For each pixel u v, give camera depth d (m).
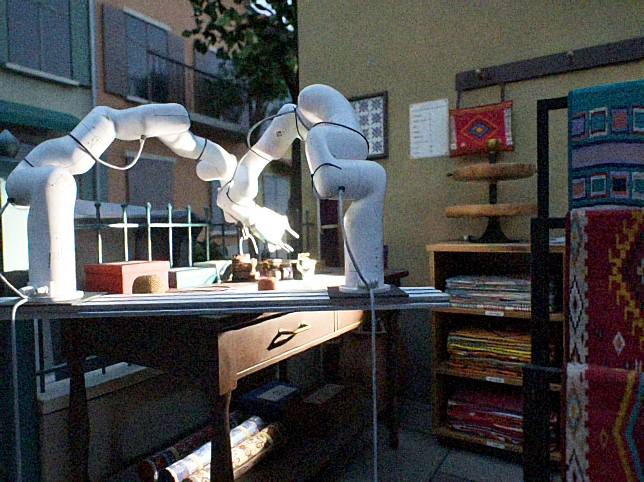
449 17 2.331
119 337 1.244
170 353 1.135
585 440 0.722
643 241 0.778
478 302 1.869
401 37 2.471
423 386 2.479
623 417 0.693
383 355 2.209
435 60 2.378
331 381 2.002
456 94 2.327
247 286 1.488
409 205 2.483
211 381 1.036
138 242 2.240
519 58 2.165
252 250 2.319
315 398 1.805
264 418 1.872
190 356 1.098
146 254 2.250
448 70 2.344
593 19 2.002
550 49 2.095
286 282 1.567
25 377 1.362
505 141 2.141
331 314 1.479
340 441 1.656
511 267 2.206
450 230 2.370
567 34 2.057
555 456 1.715
